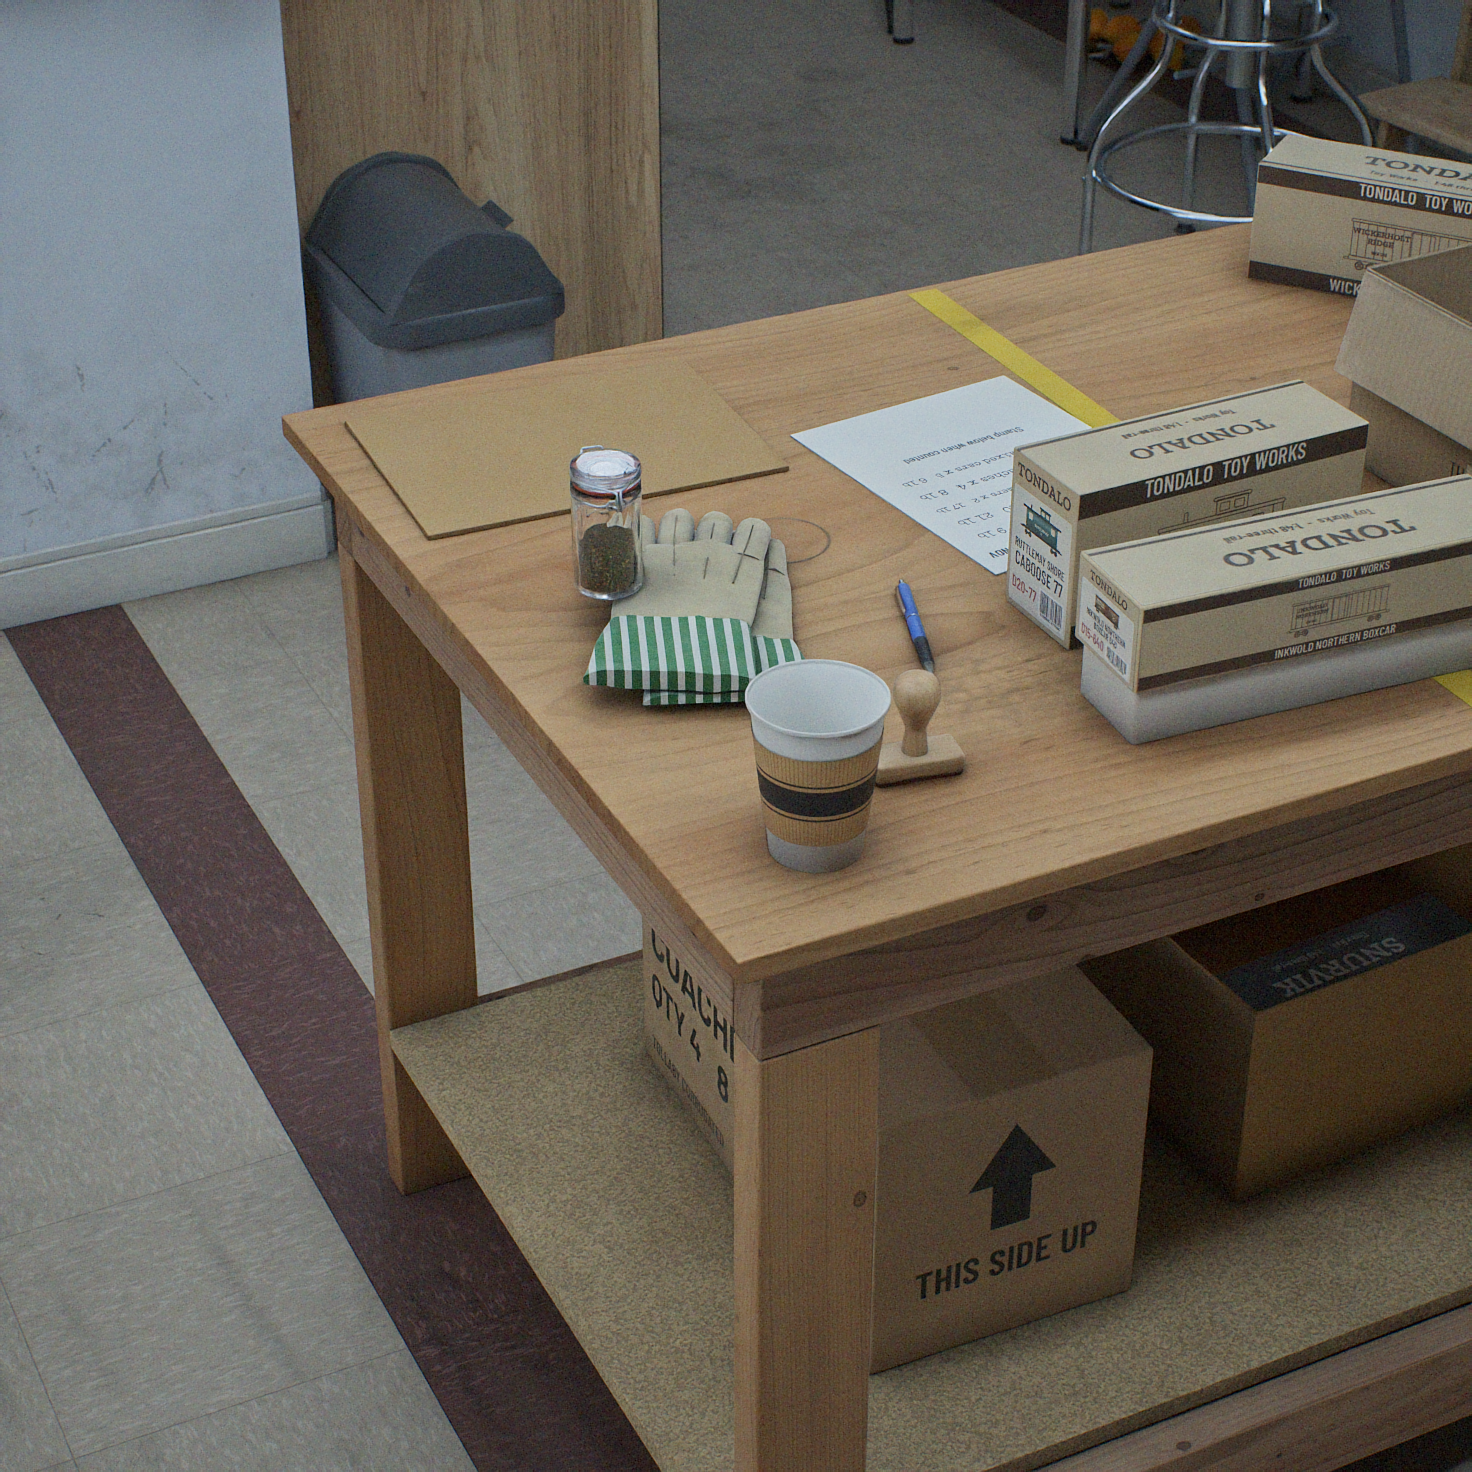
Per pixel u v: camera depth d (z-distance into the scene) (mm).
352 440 2354
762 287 4648
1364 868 2013
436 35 3763
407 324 3549
